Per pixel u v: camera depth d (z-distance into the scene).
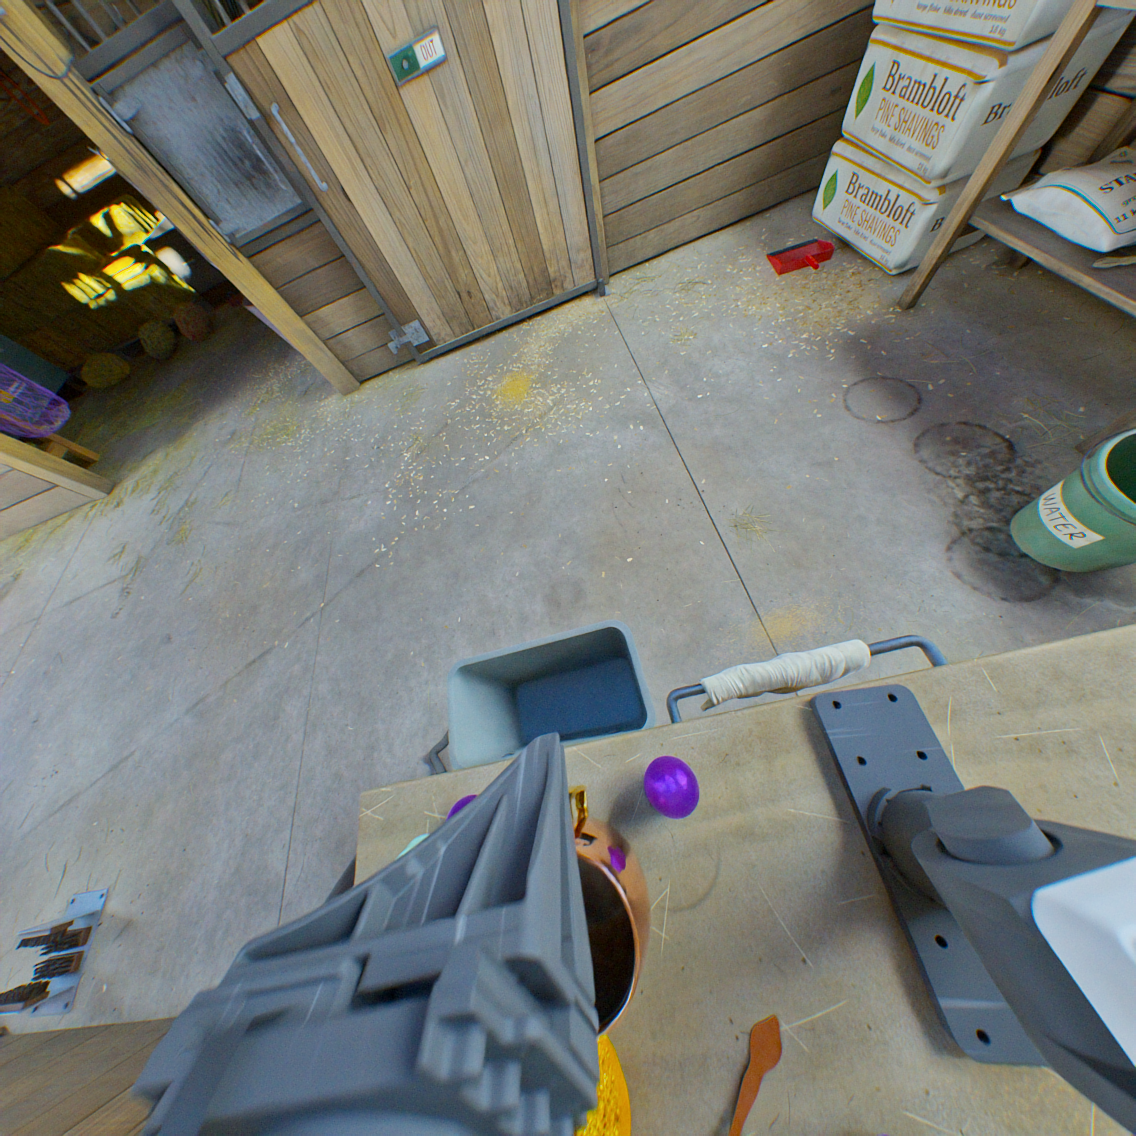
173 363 3.581
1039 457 1.097
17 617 2.342
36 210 3.476
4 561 2.741
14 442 2.337
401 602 1.533
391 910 0.114
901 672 0.968
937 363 1.321
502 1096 0.071
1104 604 0.914
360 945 0.093
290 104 1.309
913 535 1.101
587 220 1.780
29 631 2.232
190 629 1.829
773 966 0.231
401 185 1.546
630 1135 0.218
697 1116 0.214
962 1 1.067
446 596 1.482
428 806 0.330
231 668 1.639
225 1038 0.075
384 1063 0.066
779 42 1.465
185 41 1.199
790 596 1.124
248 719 1.493
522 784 0.143
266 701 1.507
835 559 1.133
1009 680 0.258
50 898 1.391
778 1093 0.210
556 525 1.481
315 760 1.331
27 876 1.464
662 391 1.634
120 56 1.212
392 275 1.819
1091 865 0.125
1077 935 0.109
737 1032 0.224
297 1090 0.067
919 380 1.312
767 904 0.244
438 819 0.323
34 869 1.469
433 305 1.974
